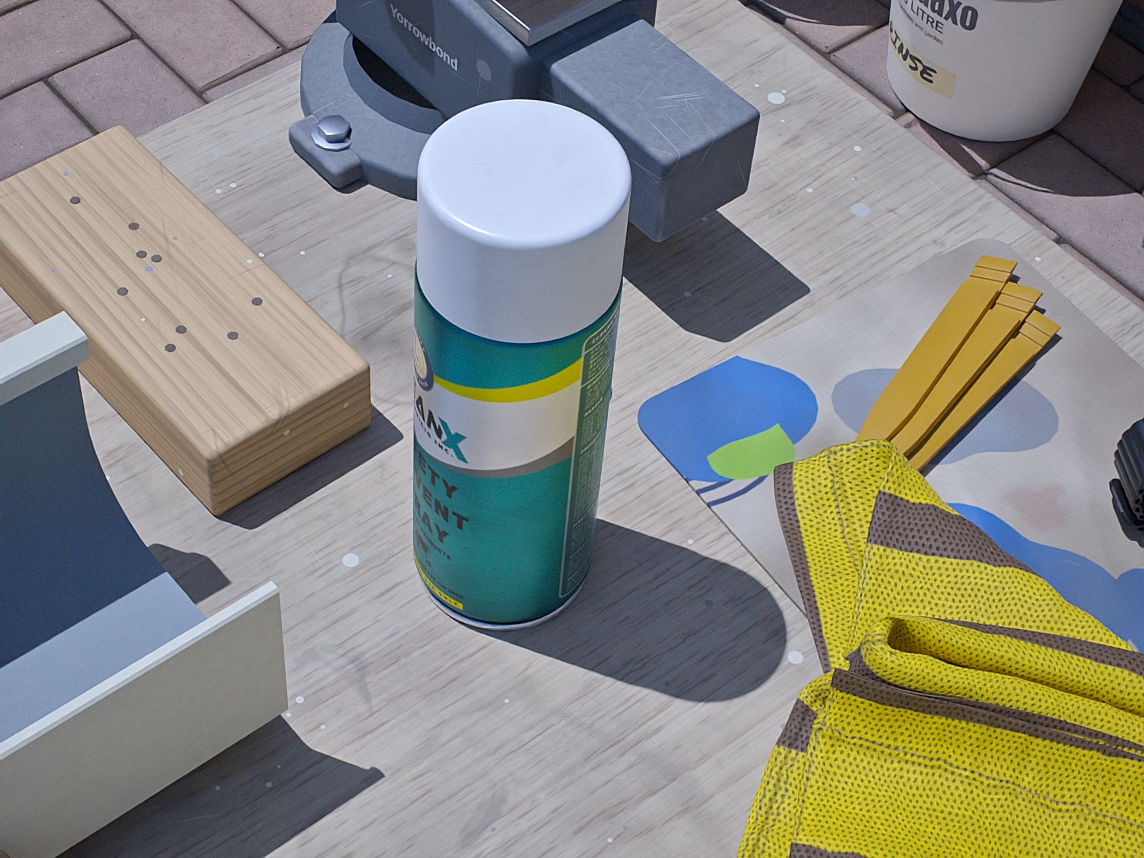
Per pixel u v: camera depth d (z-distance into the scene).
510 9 0.780
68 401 0.685
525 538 0.680
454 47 0.809
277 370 0.744
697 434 0.780
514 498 0.663
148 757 0.635
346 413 0.758
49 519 0.701
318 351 0.751
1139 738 0.678
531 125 0.609
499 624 0.719
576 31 0.794
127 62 2.218
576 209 0.588
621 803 0.681
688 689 0.711
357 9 0.855
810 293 0.832
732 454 0.775
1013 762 0.678
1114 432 0.792
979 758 0.678
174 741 0.639
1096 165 2.203
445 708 0.700
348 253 0.832
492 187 0.591
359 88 0.860
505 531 0.676
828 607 0.730
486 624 0.719
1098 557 0.754
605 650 0.719
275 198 0.849
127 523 0.713
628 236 0.847
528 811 0.677
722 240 0.848
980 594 0.727
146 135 0.869
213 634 0.615
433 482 0.675
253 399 0.735
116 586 0.702
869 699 0.674
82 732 0.602
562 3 0.784
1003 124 2.189
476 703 0.702
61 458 0.698
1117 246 2.127
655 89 0.780
